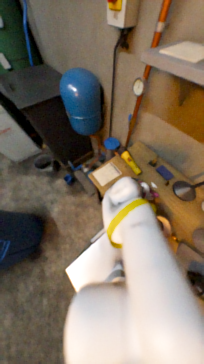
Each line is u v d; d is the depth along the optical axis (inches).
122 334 4.80
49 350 32.00
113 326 4.95
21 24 34.63
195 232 16.80
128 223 6.74
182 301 3.59
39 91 29.90
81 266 18.80
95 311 5.34
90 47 22.59
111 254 19.65
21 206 52.51
